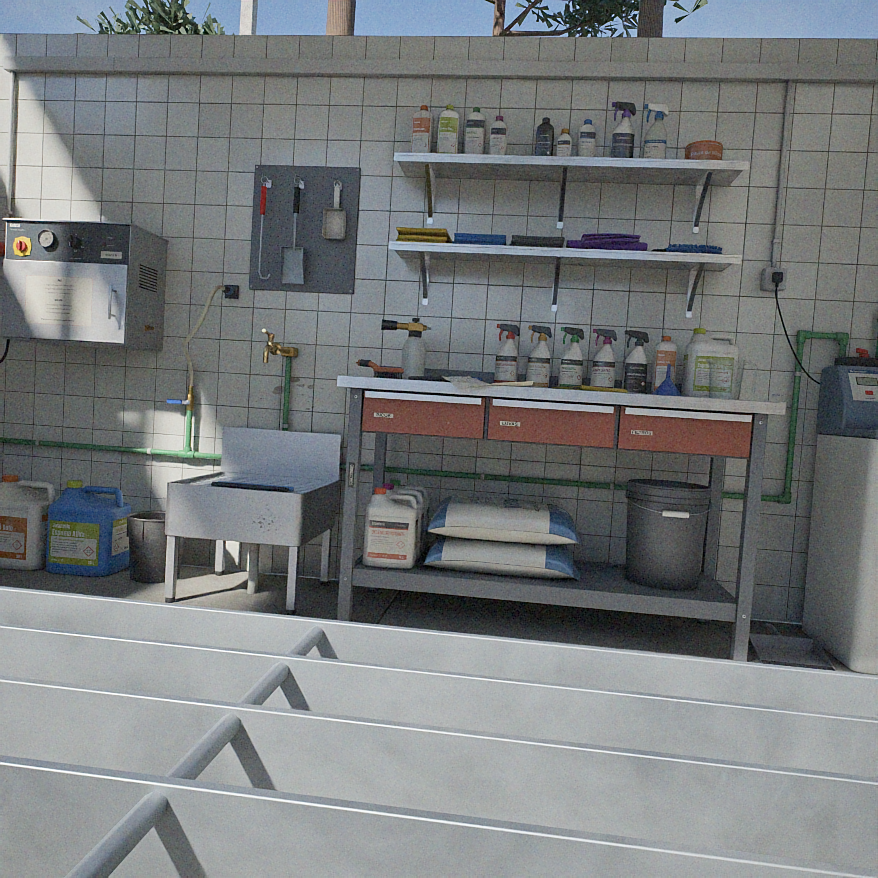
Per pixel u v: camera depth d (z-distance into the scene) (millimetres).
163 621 244
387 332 3115
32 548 2999
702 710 190
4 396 3341
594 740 194
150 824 129
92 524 2953
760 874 122
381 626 236
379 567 2573
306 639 224
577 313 3016
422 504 2751
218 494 2632
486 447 3086
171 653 207
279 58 3078
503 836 127
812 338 2911
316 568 3199
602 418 2401
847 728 186
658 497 2508
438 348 3092
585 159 2723
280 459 3113
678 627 2798
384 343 3118
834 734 187
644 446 2389
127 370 3263
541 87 2994
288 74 3095
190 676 207
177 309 3222
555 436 2422
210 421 3227
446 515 2559
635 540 2588
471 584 2494
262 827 133
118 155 3223
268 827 132
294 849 132
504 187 3029
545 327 2860
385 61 3025
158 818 132
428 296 3087
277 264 3142
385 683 200
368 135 3087
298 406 3176
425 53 3044
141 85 3196
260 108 3138
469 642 232
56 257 2958
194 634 243
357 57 3078
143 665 209
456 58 3029
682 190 2945
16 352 3323
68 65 3190
